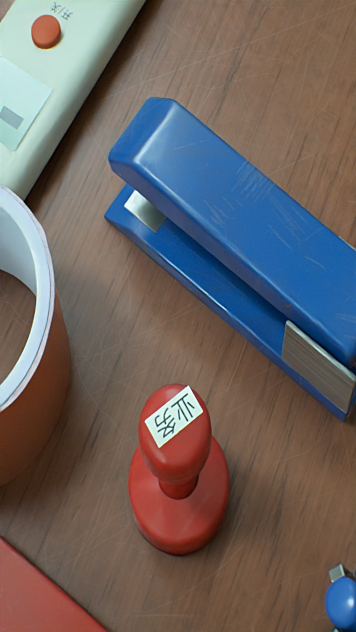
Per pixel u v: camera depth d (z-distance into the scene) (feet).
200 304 1.340
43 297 1.165
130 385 1.300
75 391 1.300
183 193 1.234
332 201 1.392
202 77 1.479
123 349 1.319
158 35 1.511
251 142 1.433
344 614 0.781
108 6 1.455
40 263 1.182
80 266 1.368
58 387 1.251
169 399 1.075
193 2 1.532
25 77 1.410
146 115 1.293
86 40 1.434
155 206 1.279
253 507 1.234
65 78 1.411
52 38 1.424
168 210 1.259
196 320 1.331
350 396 1.205
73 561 1.217
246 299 1.311
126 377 1.304
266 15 1.518
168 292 1.348
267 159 1.422
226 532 1.223
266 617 1.183
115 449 1.268
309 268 1.200
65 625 1.128
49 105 1.395
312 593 1.192
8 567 1.155
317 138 1.432
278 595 1.192
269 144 1.431
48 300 1.164
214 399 1.289
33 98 1.396
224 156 1.253
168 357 1.313
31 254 1.196
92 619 1.131
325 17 1.512
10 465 1.228
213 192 1.235
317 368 1.219
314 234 1.216
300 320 1.196
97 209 1.401
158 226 1.355
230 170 1.246
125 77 1.484
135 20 1.523
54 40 1.425
